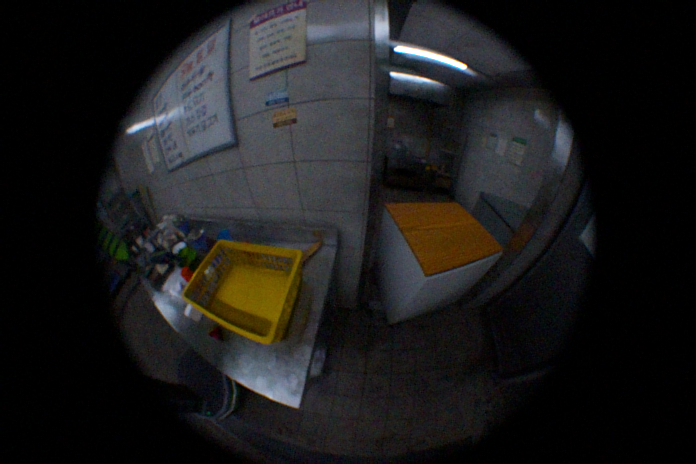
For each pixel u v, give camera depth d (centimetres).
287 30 14.8
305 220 63.4
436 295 80.5
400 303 88.1
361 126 36.9
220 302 40.1
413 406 52.7
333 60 23.6
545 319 26.5
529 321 40.1
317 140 41.2
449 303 111.9
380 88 28.2
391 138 291.6
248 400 50.5
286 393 22.4
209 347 26.8
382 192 297.3
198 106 28.2
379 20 12.0
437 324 103.6
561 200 23.6
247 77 25.4
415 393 61.1
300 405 20.4
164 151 39.7
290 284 36.0
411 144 291.1
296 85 29.3
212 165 48.7
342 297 108.0
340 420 49.3
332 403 60.4
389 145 303.4
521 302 54.2
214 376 45.0
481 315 99.2
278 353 31.2
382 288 125.4
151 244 50.7
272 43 17.6
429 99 165.6
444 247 71.6
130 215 108.2
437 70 124.6
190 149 41.5
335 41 18.9
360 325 110.6
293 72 26.2
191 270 45.4
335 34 17.1
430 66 119.3
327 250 62.8
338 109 34.1
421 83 149.4
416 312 99.2
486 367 58.0
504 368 40.8
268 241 66.7
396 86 163.9
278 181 52.4
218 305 39.0
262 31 13.1
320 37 17.9
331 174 48.5
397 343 96.2
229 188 56.7
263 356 29.7
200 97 25.6
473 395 43.0
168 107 22.5
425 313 111.5
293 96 31.7
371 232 62.2
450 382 60.5
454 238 76.9
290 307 39.8
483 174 187.8
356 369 82.0
